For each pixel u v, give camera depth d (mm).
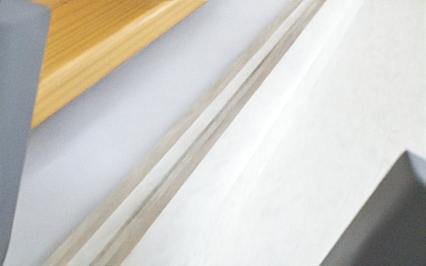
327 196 158
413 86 218
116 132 191
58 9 209
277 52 220
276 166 171
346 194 159
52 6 212
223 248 140
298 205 155
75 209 155
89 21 197
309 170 169
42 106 158
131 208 140
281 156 176
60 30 190
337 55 246
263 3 311
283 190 161
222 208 136
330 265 70
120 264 110
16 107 58
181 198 128
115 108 206
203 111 182
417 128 190
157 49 255
